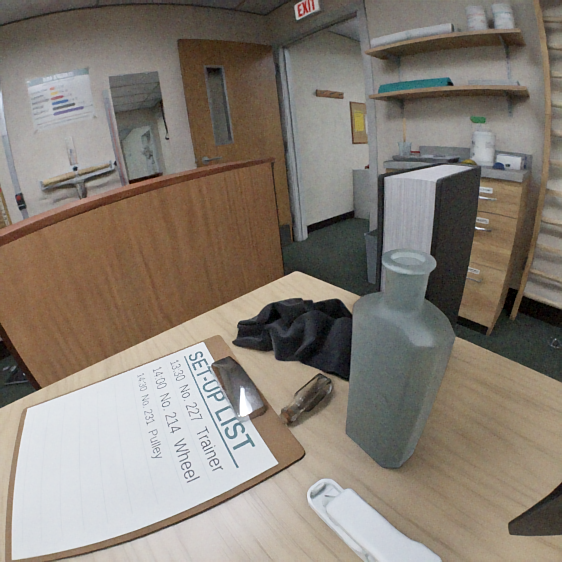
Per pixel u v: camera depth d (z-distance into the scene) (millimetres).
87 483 196
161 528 167
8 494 166
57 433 247
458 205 175
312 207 3202
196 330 424
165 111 1897
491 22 878
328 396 284
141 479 206
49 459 214
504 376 256
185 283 1024
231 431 252
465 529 137
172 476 210
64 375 648
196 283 1074
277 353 343
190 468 217
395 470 198
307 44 2426
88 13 1223
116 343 796
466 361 290
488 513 141
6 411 273
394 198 169
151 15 1505
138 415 275
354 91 3049
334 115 2974
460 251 214
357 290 1964
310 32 1834
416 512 161
